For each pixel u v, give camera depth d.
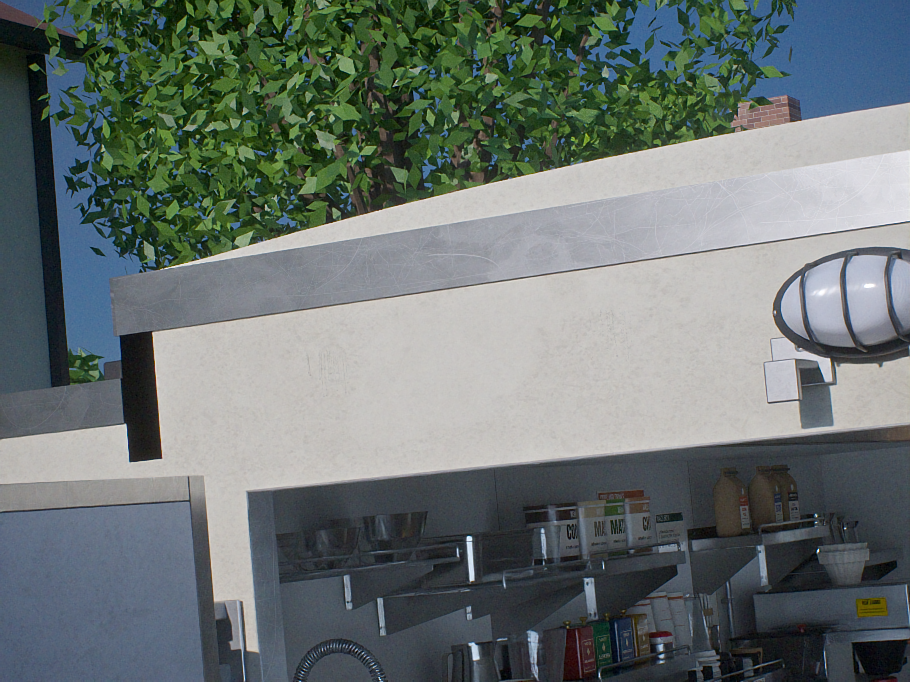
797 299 2.256
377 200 11.534
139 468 2.718
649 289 2.417
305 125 11.379
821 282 2.241
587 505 4.837
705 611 5.673
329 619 4.139
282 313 2.631
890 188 2.292
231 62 11.737
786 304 2.278
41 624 2.259
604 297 2.441
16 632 2.226
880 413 2.294
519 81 11.543
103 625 2.339
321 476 2.599
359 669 4.219
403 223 2.560
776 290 2.350
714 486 5.877
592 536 4.835
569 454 2.454
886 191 2.294
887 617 5.924
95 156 15.094
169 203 11.703
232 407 2.659
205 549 2.501
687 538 5.873
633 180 2.429
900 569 6.891
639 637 4.993
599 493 5.364
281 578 3.574
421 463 2.539
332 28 11.975
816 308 2.241
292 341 2.623
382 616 4.312
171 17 14.586
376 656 4.284
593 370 2.444
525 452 2.479
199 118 11.649
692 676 5.171
